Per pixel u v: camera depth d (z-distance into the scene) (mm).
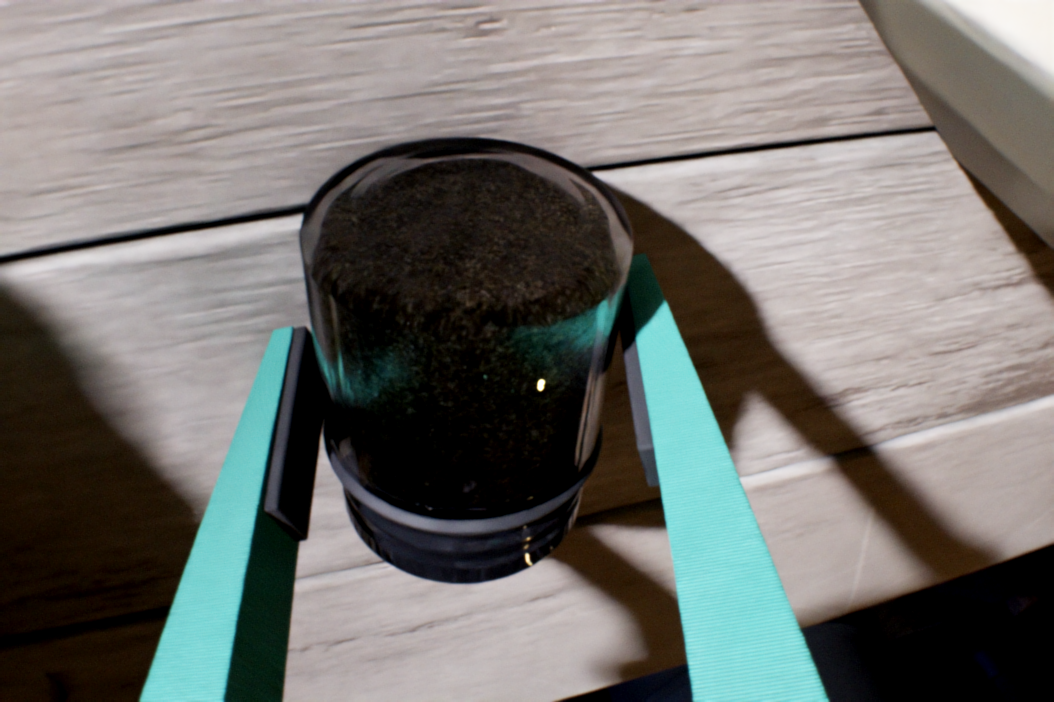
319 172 114
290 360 122
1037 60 74
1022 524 290
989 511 270
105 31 92
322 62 103
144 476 145
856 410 198
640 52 115
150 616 175
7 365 120
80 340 121
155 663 93
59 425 131
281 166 111
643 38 114
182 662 92
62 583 159
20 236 106
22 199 103
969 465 239
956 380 203
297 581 183
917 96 133
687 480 93
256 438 113
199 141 105
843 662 1752
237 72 101
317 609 190
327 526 170
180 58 97
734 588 83
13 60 91
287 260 122
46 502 142
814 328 171
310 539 171
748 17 116
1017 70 80
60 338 120
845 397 193
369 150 114
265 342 132
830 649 1767
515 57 110
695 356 166
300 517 112
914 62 117
